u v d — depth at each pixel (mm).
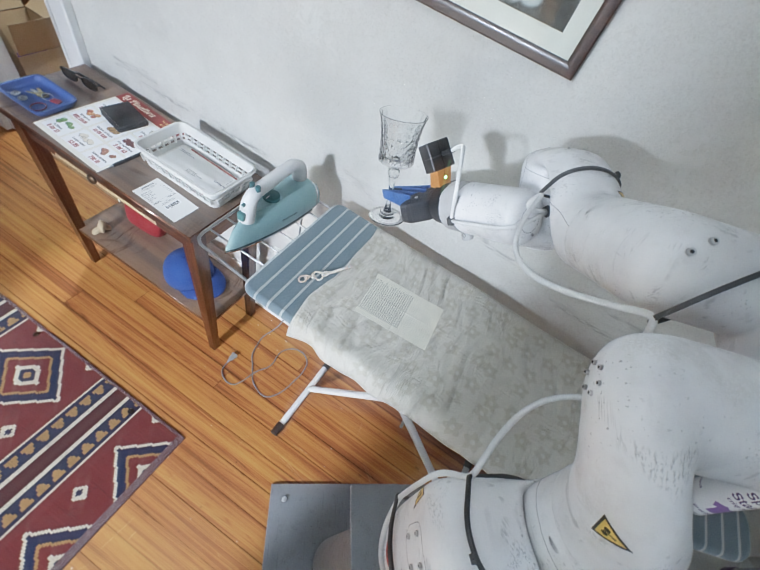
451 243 1022
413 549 353
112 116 1167
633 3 566
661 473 210
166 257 1517
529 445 779
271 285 851
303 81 943
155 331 1632
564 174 434
